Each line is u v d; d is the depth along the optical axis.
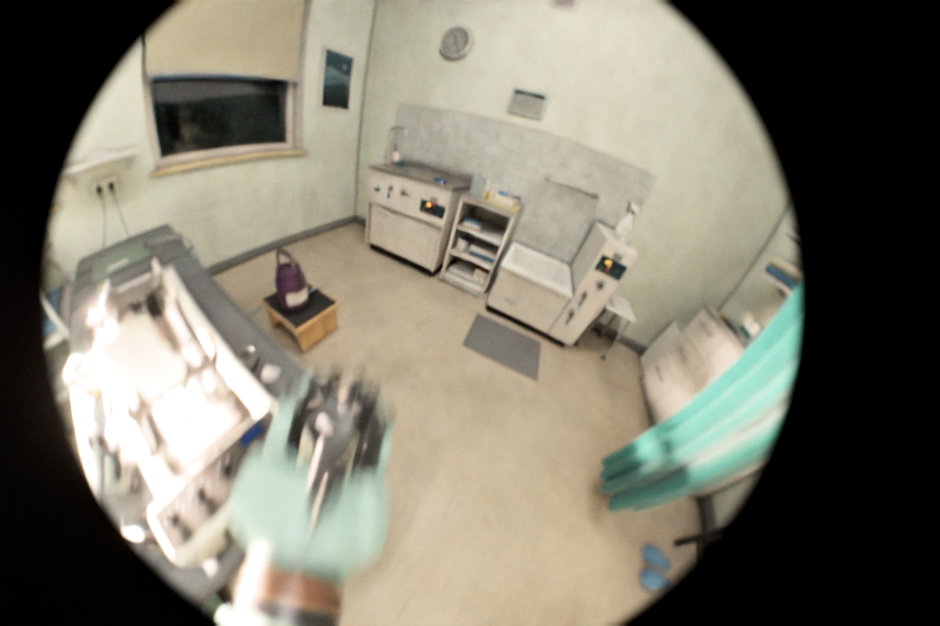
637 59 0.950
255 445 0.326
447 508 0.825
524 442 1.118
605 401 1.402
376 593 0.526
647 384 1.478
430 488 0.885
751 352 0.371
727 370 0.441
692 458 0.452
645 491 0.562
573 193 1.692
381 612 0.472
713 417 0.433
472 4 1.253
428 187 1.774
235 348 0.594
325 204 2.507
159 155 1.024
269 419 0.369
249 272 1.809
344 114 2.095
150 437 0.308
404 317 1.751
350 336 1.502
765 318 0.818
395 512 0.784
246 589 0.056
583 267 1.563
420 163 2.225
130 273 0.693
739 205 0.959
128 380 0.243
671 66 0.837
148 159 0.895
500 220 2.113
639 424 1.259
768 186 0.739
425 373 1.386
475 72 1.581
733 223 1.039
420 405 1.211
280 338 1.363
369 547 0.107
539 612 0.477
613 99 1.199
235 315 0.689
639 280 1.690
